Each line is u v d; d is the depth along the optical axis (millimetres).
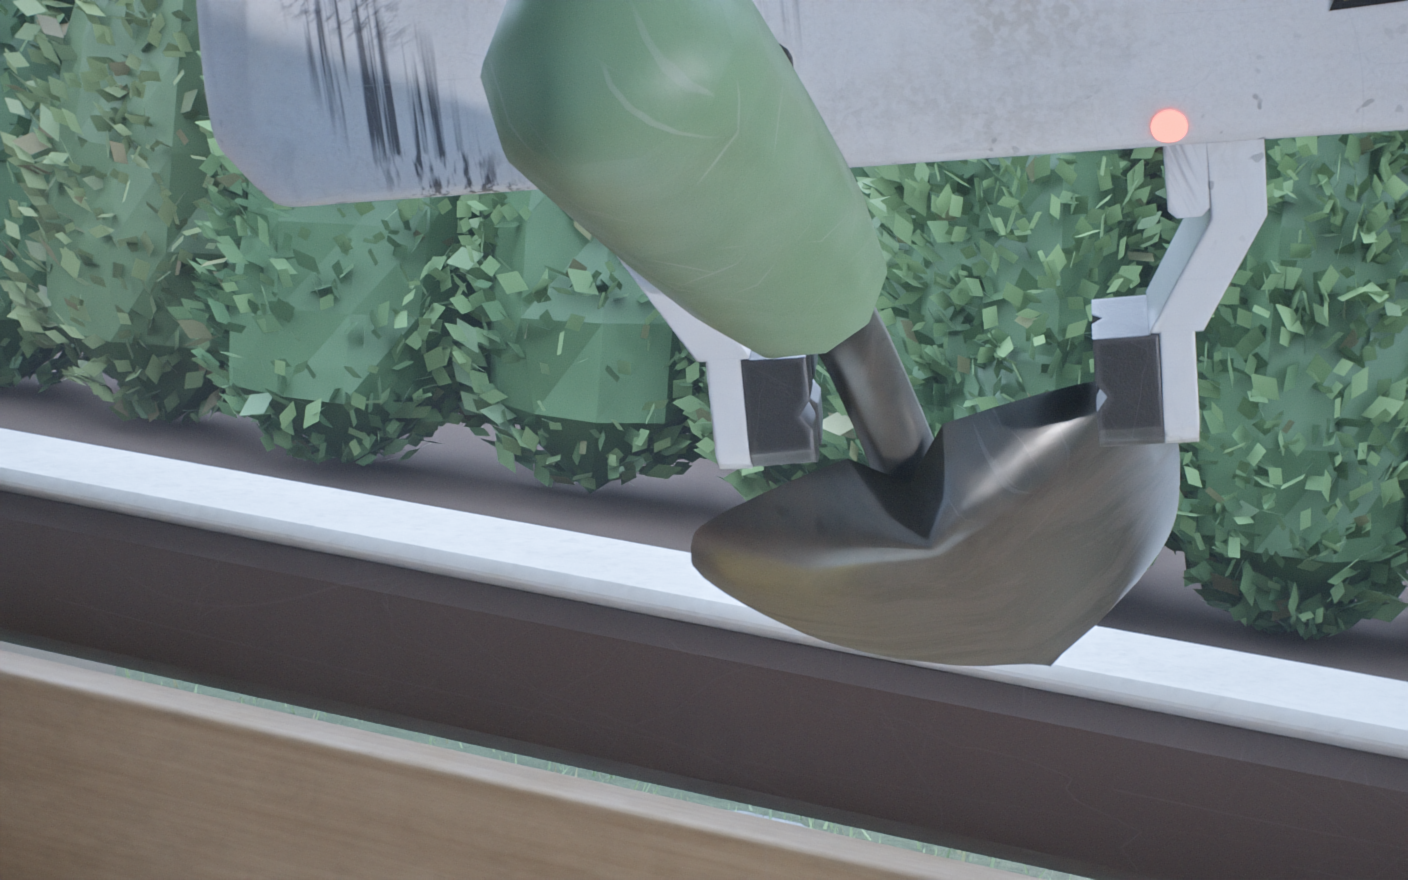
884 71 461
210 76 470
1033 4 455
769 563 514
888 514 500
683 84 347
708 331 486
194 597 965
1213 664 856
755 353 490
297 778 887
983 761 852
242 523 958
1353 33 452
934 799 860
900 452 502
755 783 884
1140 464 532
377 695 939
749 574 523
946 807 858
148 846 915
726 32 351
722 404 490
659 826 836
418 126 470
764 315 425
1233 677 844
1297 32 453
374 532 946
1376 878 806
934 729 857
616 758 904
